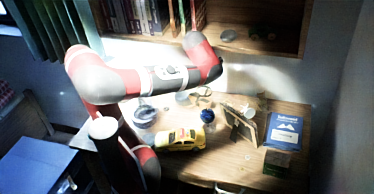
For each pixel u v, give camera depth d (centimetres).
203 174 137.5
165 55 176.1
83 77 78.4
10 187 183.6
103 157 89.6
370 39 105.5
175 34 140.9
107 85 78.7
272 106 166.0
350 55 134.4
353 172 101.5
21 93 250.6
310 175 203.4
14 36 204.9
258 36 133.7
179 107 171.6
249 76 167.1
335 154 134.3
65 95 233.0
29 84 238.5
